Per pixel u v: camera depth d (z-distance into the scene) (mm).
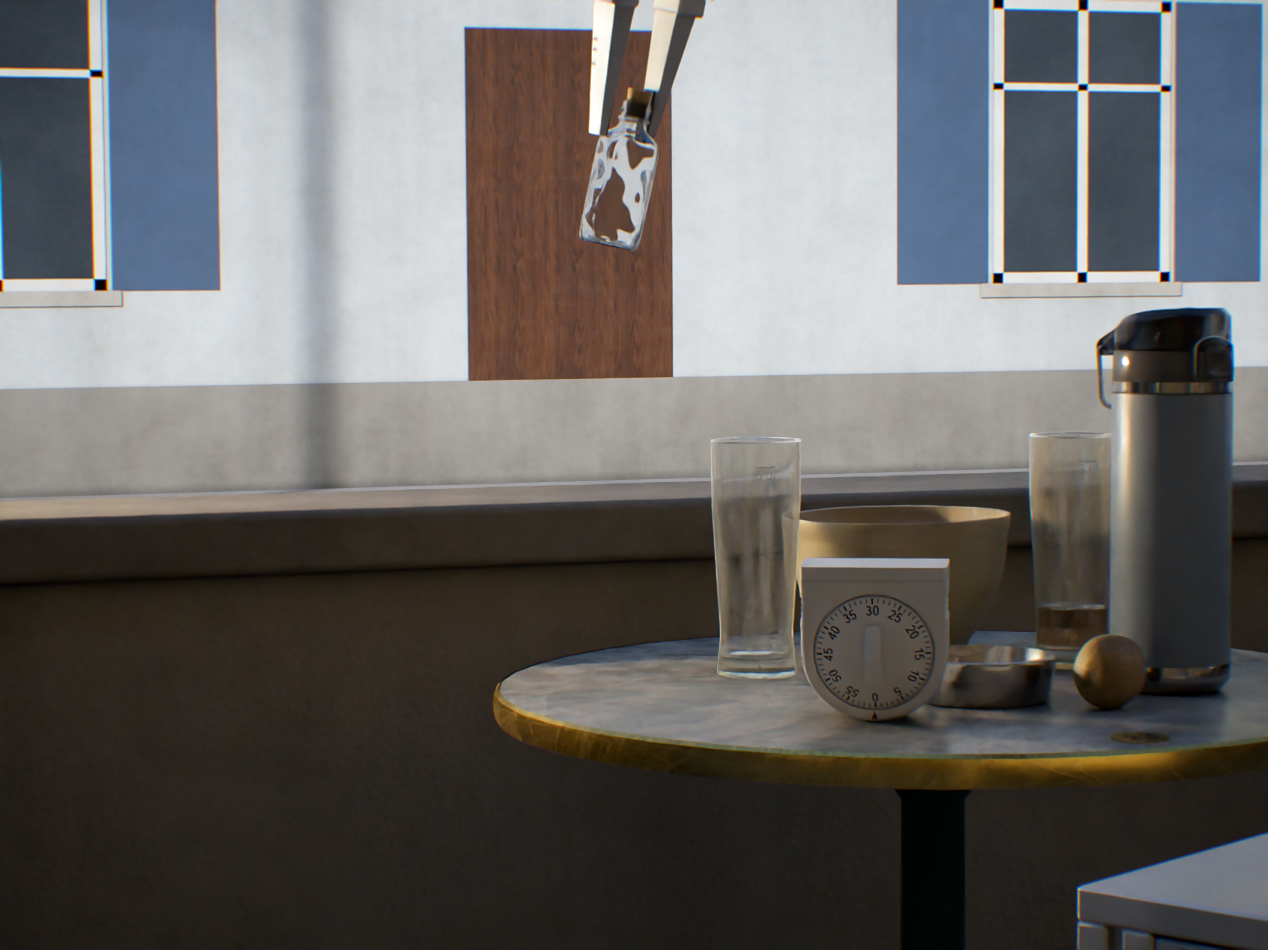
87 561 2210
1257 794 2549
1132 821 2514
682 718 1840
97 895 2249
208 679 2264
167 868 2264
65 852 2240
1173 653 1911
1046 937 2496
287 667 2282
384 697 2307
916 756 1695
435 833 2327
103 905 2251
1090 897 1307
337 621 2292
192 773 2265
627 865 2378
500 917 2348
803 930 2428
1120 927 1299
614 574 2358
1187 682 1912
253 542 2248
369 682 2303
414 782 2319
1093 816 2502
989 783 1693
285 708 2284
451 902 2335
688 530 2354
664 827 2385
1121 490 1927
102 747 2243
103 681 2240
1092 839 2503
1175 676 1912
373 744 2307
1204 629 1913
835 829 2431
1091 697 1856
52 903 2239
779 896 2420
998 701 1869
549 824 2355
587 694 1948
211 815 2272
